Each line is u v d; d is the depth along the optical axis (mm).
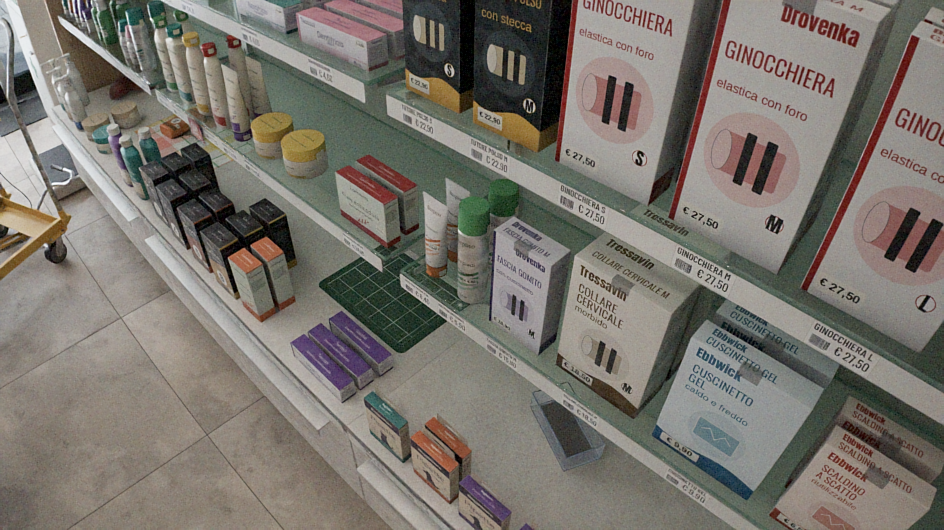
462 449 984
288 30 913
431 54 707
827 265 478
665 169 581
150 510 1412
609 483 1059
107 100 2154
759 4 420
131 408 1638
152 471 1495
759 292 514
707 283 551
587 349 768
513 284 809
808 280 498
